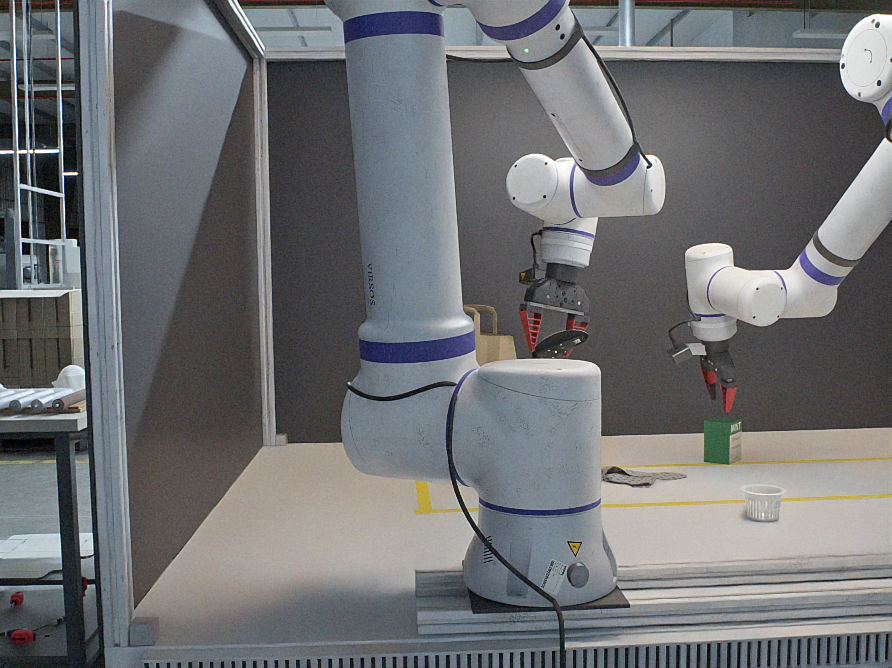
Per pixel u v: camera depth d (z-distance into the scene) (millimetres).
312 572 1331
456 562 1370
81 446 6678
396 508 1692
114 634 1067
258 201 2285
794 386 2421
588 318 1748
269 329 2307
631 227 2369
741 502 1690
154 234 1328
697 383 2406
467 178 2338
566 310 1725
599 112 1312
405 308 1160
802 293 1822
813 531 1492
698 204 2375
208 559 1397
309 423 2359
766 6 18325
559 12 1132
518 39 1146
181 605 1200
